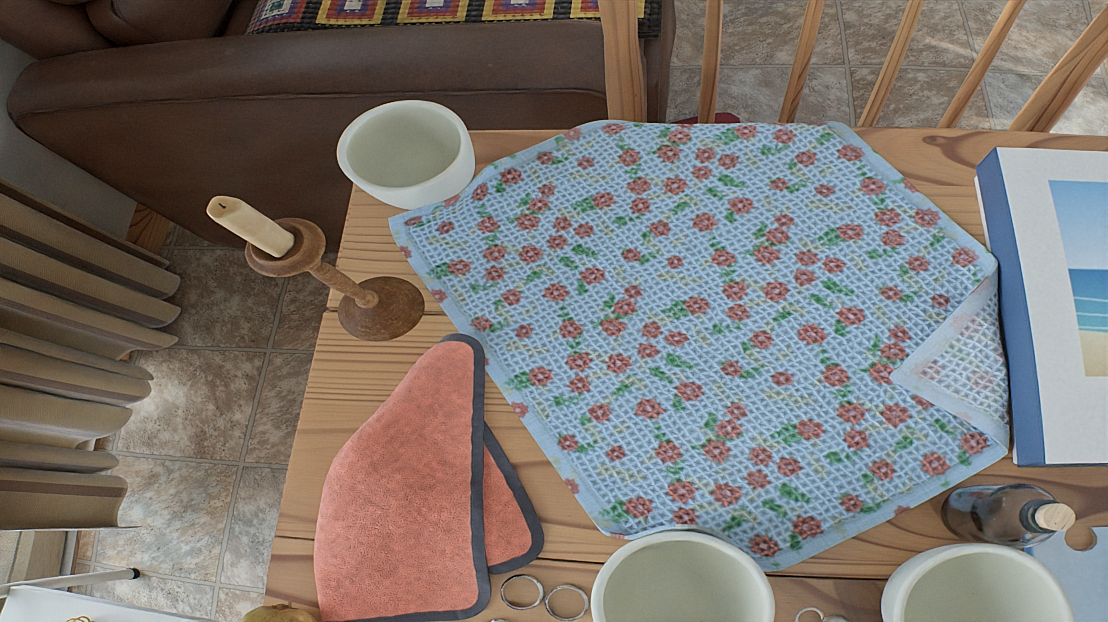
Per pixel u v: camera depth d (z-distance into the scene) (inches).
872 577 15.19
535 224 19.33
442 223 19.55
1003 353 16.00
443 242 19.50
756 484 16.15
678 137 19.65
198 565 46.35
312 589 16.65
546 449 17.04
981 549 12.84
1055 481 15.33
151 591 46.04
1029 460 14.62
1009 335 15.97
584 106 29.22
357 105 30.29
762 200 18.71
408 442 17.19
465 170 18.04
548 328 18.17
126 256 46.82
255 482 47.96
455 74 28.98
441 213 19.23
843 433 16.31
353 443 17.06
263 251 13.92
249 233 12.66
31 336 42.81
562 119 29.78
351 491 16.57
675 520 16.09
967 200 18.07
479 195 19.72
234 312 52.96
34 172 43.40
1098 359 14.55
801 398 16.72
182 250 55.59
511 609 15.94
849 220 18.19
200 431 49.83
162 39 35.55
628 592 15.15
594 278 18.52
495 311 18.54
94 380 44.03
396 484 16.53
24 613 35.12
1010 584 13.69
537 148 20.16
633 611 14.95
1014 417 15.51
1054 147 18.28
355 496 16.47
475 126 30.44
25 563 44.21
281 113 31.02
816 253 17.98
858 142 18.96
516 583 16.13
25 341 38.64
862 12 55.64
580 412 17.25
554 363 17.80
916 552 15.25
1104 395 14.26
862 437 16.22
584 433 17.06
